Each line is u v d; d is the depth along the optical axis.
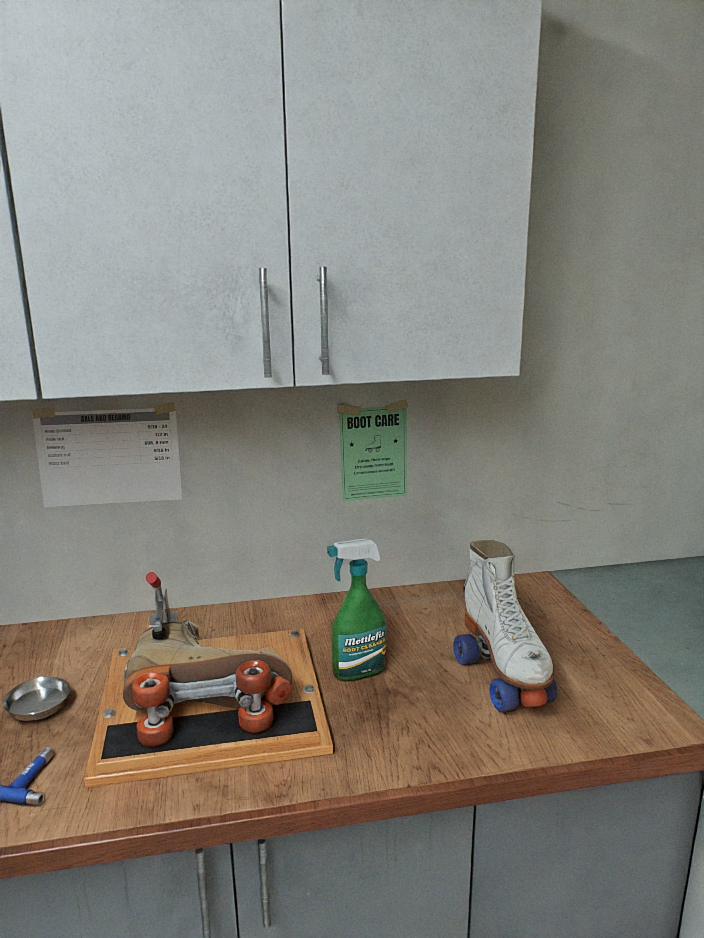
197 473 1.545
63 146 1.040
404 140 1.122
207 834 1.024
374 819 1.072
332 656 1.350
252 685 1.144
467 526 1.703
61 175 1.050
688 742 1.172
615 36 1.435
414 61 1.091
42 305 1.098
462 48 1.098
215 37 1.034
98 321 1.119
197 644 1.300
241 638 1.462
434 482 1.654
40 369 1.124
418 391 1.581
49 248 1.076
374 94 1.095
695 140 1.528
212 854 1.130
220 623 1.556
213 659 1.206
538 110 1.451
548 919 1.324
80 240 1.080
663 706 1.262
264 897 1.119
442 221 1.170
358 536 1.659
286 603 1.637
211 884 1.147
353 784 1.093
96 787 1.094
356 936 1.237
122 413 1.476
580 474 1.717
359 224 1.148
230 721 1.206
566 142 1.480
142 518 1.552
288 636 1.467
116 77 1.026
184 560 1.599
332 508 1.626
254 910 1.179
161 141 1.061
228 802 1.061
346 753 1.159
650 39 1.449
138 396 1.474
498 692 1.249
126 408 1.477
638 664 1.387
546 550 1.763
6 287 1.081
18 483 1.482
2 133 1.038
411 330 1.214
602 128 1.485
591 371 1.643
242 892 1.163
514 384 1.618
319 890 1.192
